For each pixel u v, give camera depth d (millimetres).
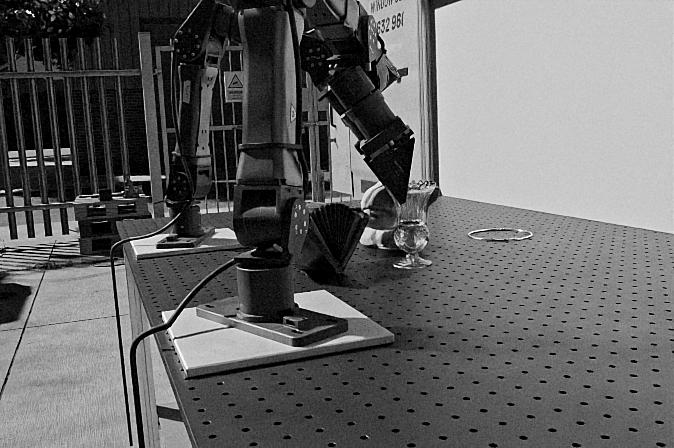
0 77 5889
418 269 1004
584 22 1351
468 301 815
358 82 966
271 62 705
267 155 704
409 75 2518
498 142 1679
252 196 718
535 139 1539
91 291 4182
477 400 527
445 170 1944
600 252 1065
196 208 1294
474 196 1810
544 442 453
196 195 1276
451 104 1876
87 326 3412
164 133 6394
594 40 1330
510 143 1632
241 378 597
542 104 1503
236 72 6555
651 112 1212
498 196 1703
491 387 551
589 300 793
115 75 6227
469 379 570
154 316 812
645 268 941
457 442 459
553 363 597
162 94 6341
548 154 1500
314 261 1003
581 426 473
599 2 1306
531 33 1514
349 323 714
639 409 495
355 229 1039
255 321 699
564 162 1452
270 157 702
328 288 914
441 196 1953
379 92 983
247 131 715
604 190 1346
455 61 1833
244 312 711
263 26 705
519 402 519
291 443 469
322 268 1009
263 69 708
